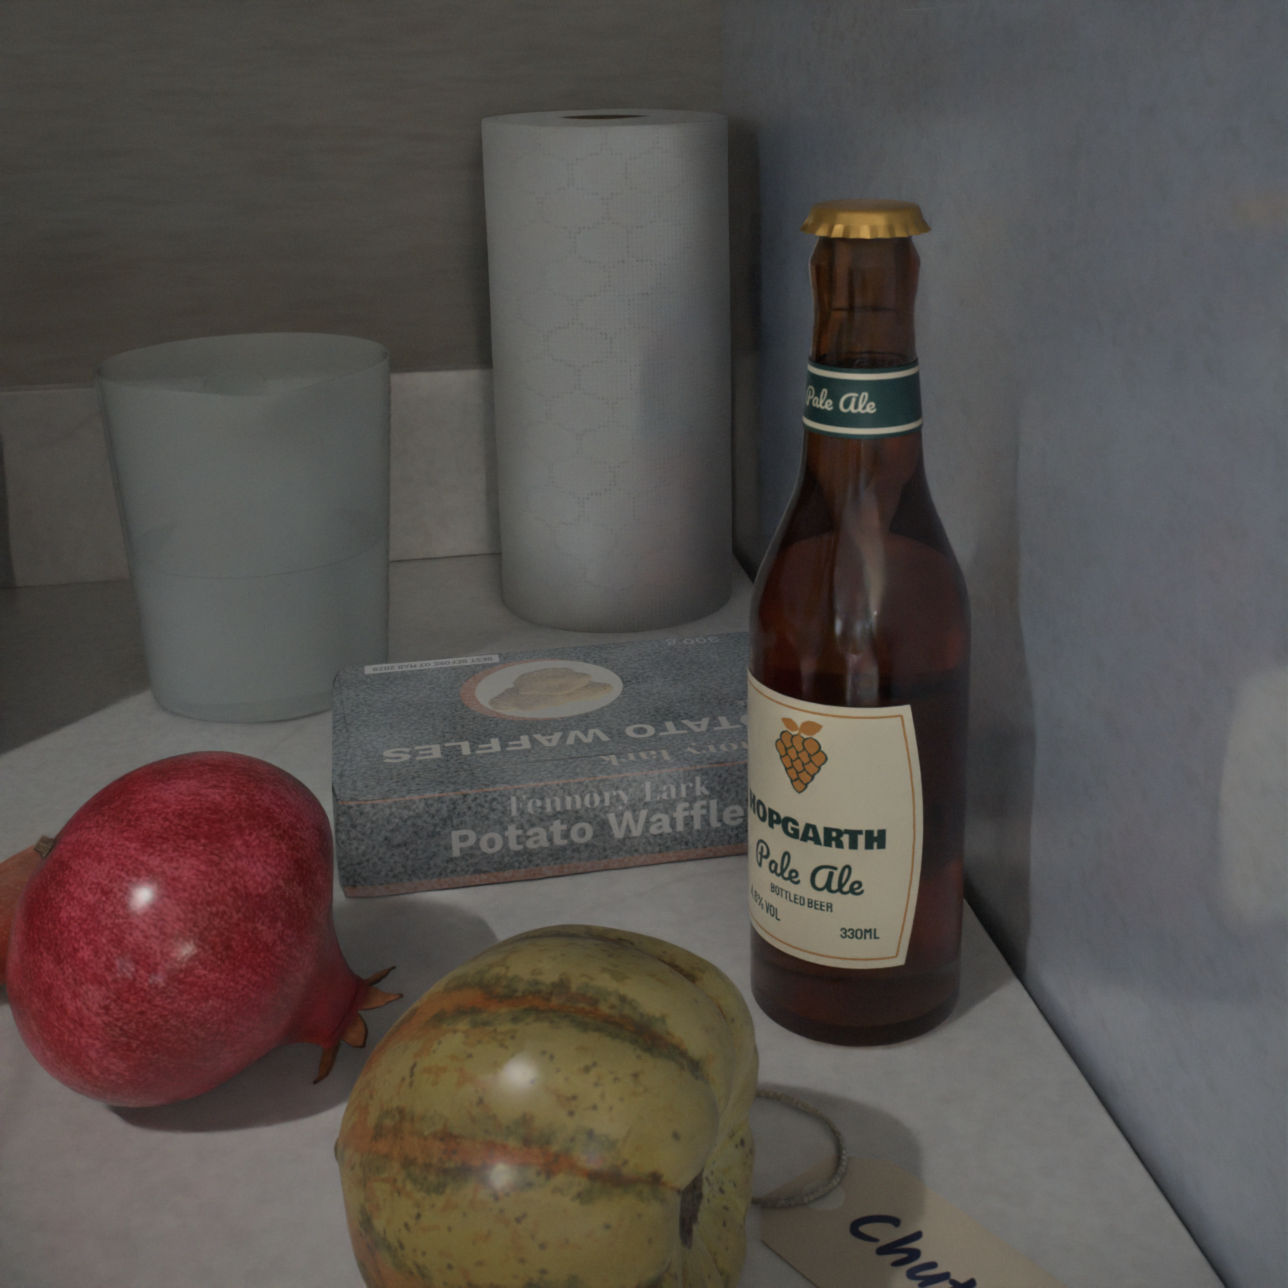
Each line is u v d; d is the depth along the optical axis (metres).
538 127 0.706
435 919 0.521
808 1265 0.376
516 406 0.750
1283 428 0.331
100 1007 0.392
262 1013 0.406
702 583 0.773
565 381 0.732
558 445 0.741
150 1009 0.392
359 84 0.815
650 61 0.840
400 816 0.528
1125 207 0.395
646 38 0.837
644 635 0.756
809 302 0.697
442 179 0.834
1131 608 0.405
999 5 0.467
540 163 0.709
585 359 0.727
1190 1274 0.373
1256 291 0.338
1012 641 0.486
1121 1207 0.394
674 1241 0.311
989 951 0.501
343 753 0.559
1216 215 0.352
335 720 0.585
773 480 0.784
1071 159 0.424
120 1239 0.386
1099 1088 0.443
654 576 0.756
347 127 0.819
